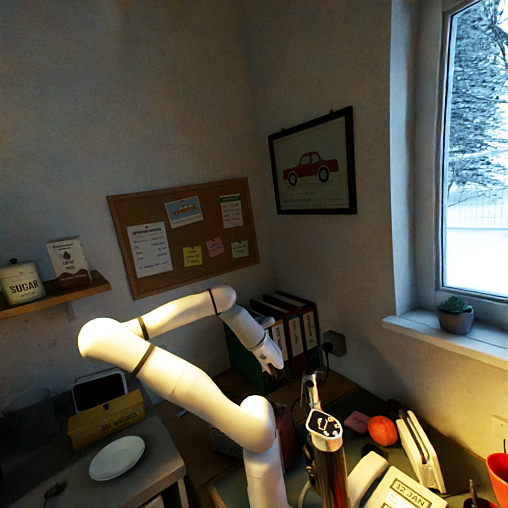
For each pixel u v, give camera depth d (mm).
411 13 994
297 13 1222
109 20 1241
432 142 1041
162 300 1463
